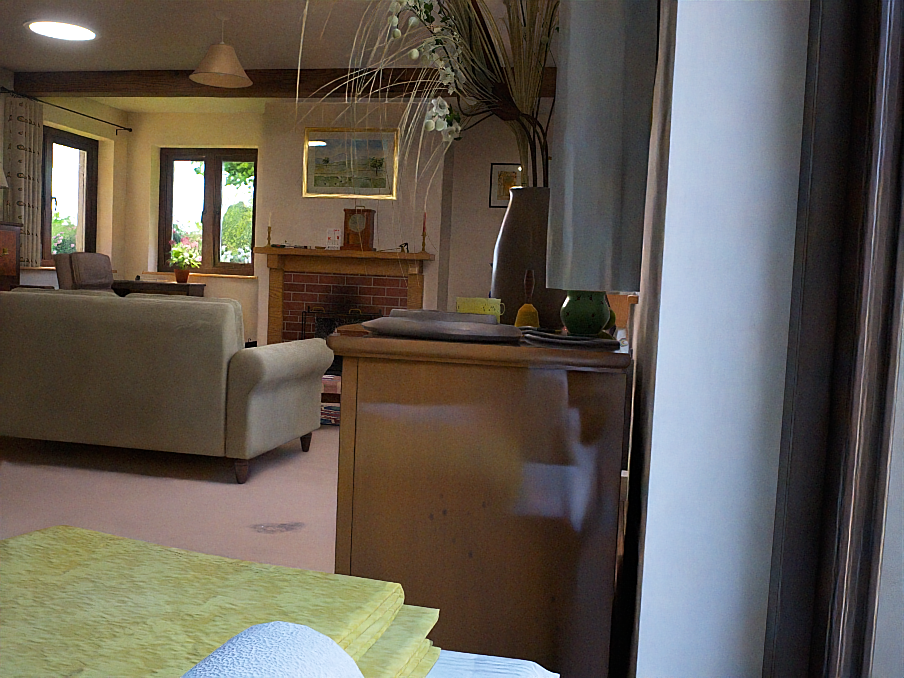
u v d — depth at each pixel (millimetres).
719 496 1018
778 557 968
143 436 3801
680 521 1029
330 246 6631
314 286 6764
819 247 915
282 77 5651
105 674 735
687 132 1001
